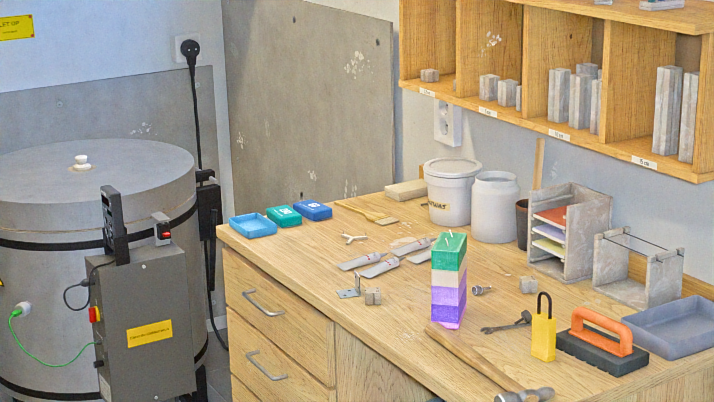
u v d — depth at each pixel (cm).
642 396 181.0
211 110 376.7
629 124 197.7
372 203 266.9
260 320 244.1
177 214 296.9
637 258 215.7
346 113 304.5
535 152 236.1
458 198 246.7
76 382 293.5
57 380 293.6
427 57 252.0
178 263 283.5
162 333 286.5
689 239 205.1
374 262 229.5
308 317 221.7
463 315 204.0
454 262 194.0
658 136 188.3
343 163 311.5
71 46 349.6
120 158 314.7
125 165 307.8
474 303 209.1
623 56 192.6
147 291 281.1
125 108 360.8
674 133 187.5
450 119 262.1
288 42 327.5
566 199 226.0
